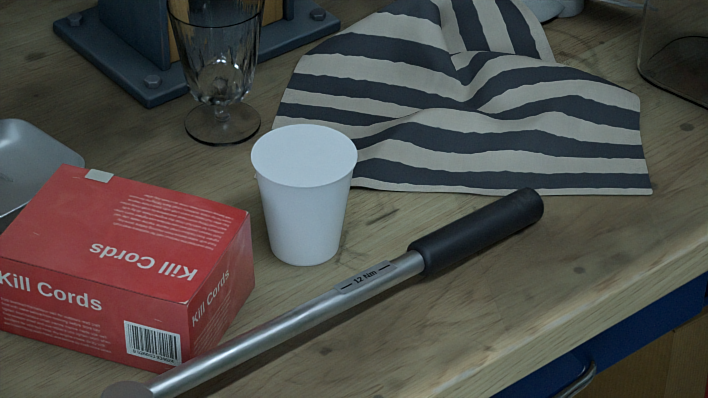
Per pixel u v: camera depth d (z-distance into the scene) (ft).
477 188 4.375
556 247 4.202
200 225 3.884
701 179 4.428
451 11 4.773
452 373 3.849
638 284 4.137
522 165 4.430
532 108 4.554
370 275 3.939
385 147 4.422
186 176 4.408
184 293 3.703
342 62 4.732
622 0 4.953
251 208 4.308
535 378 4.416
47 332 3.882
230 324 3.967
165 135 4.547
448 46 4.833
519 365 3.972
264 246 4.191
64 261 3.778
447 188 4.373
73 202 3.943
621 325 4.564
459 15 4.795
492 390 3.951
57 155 4.395
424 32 4.664
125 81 4.681
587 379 4.307
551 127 4.501
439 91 4.682
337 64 4.734
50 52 4.854
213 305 3.815
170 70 4.720
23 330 3.908
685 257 4.218
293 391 3.796
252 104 4.665
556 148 4.488
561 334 4.024
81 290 3.761
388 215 4.292
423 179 4.401
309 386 3.809
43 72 4.773
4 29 4.945
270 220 4.074
